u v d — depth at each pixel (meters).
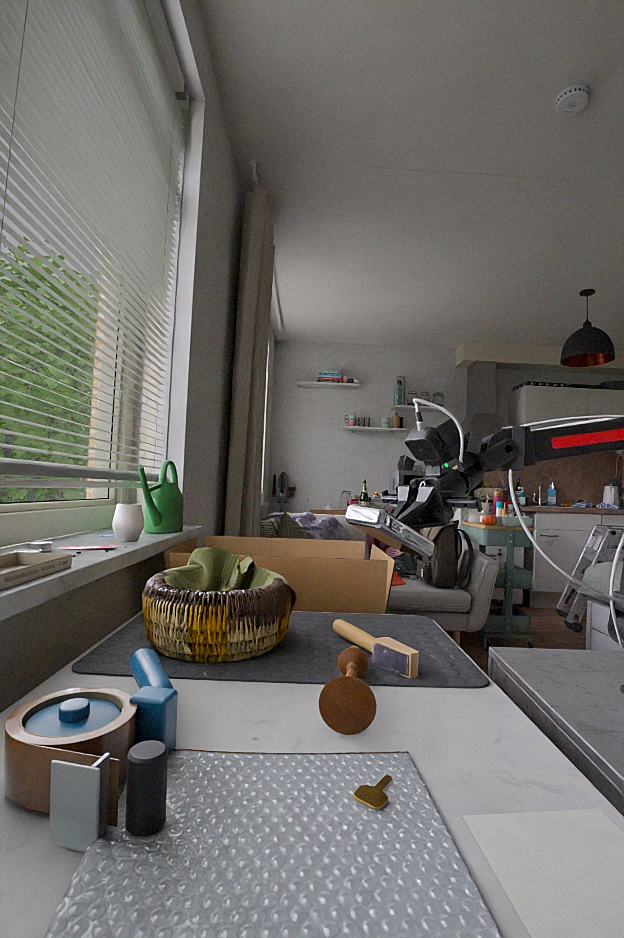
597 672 0.795
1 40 0.616
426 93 1.617
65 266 0.820
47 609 0.681
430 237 2.571
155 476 1.333
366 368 4.515
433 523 0.641
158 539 1.043
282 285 3.274
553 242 2.552
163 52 1.247
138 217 1.123
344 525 3.162
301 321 3.974
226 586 0.750
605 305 3.349
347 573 0.991
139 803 0.303
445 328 3.997
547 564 3.895
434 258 2.804
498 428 4.087
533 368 4.465
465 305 3.487
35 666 0.652
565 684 0.741
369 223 2.461
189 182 1.441
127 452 1.378
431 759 0.418
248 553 1.331
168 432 1.416
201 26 1.357
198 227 1.458
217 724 0.467
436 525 0.640
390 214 2.371
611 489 4.294
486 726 0.482
